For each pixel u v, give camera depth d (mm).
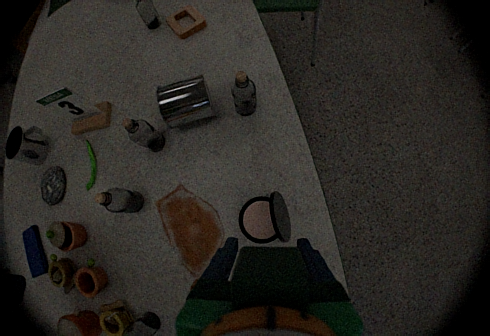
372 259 872
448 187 896
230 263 169
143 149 390
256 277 78
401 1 1187
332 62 1104
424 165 937
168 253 345
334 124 1026
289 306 75
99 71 448
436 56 1065
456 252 816
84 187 386
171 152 383
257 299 76
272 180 357
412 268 836
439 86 1020
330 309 81
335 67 1095
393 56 1085
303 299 75
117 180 382
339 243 905
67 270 326
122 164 388
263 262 90
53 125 430
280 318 64
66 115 370
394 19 1149
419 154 951
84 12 521
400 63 1072
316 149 1008
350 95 1052
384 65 1076
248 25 433
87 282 323
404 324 774
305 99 1068
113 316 293
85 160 399
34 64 499
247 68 408
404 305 799
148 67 432
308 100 1065
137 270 342
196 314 81
